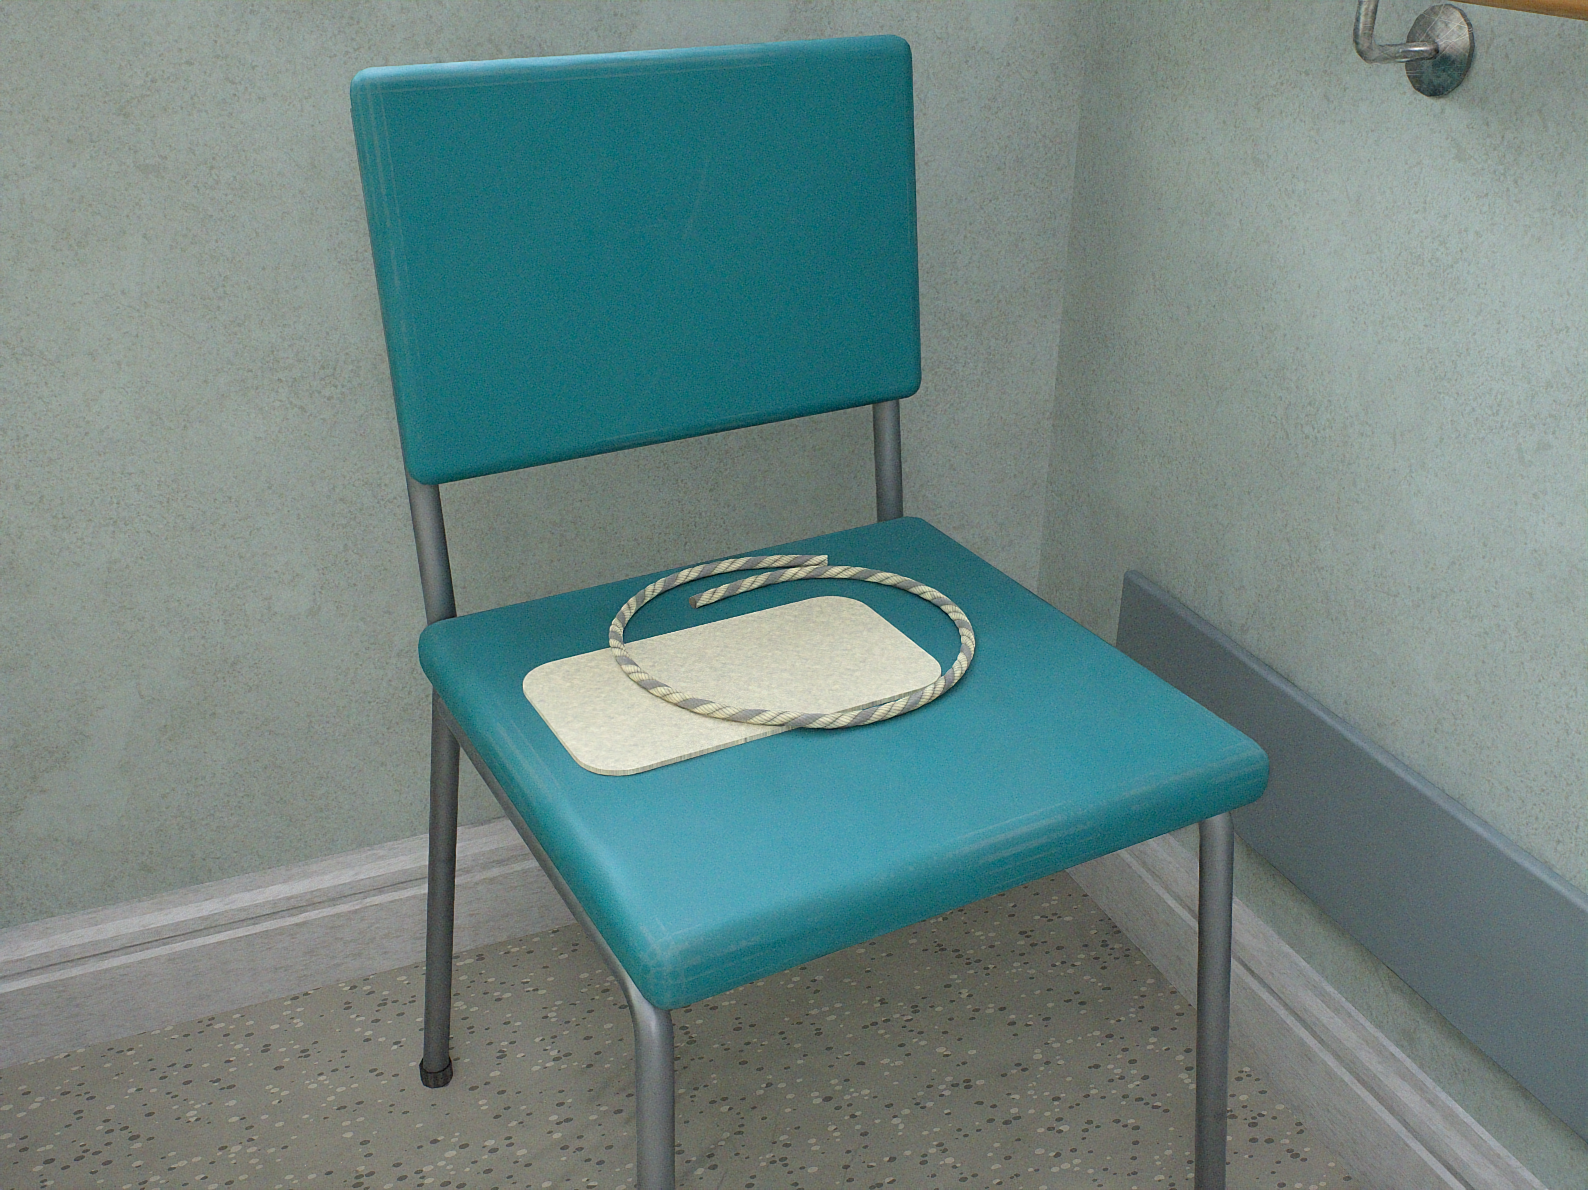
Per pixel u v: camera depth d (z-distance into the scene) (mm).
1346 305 1125
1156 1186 1253
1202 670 1338
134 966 1363
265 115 1133
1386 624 1142
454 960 1483
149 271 1146
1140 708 1016
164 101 1104
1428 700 1116
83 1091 1332
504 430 1072
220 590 1268
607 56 1044
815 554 1216
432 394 1041
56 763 1276
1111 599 1478
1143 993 1453
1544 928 1035
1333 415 1156
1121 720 1002
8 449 1160
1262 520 1252
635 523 1391
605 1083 1344
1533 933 1044
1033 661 1069
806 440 1424
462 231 1021
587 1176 1254
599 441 1109
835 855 871
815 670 1047
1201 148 1245
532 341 1064
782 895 839
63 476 1183
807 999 1440
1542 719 1024
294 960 1425
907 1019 1418
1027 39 1343
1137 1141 1294
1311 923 1282
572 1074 1353
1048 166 1403
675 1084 1344
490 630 1100
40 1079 1344
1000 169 1385
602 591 1155
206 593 1264
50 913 1329
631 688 1023
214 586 1265
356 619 1325
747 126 1097
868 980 1464
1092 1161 1275
